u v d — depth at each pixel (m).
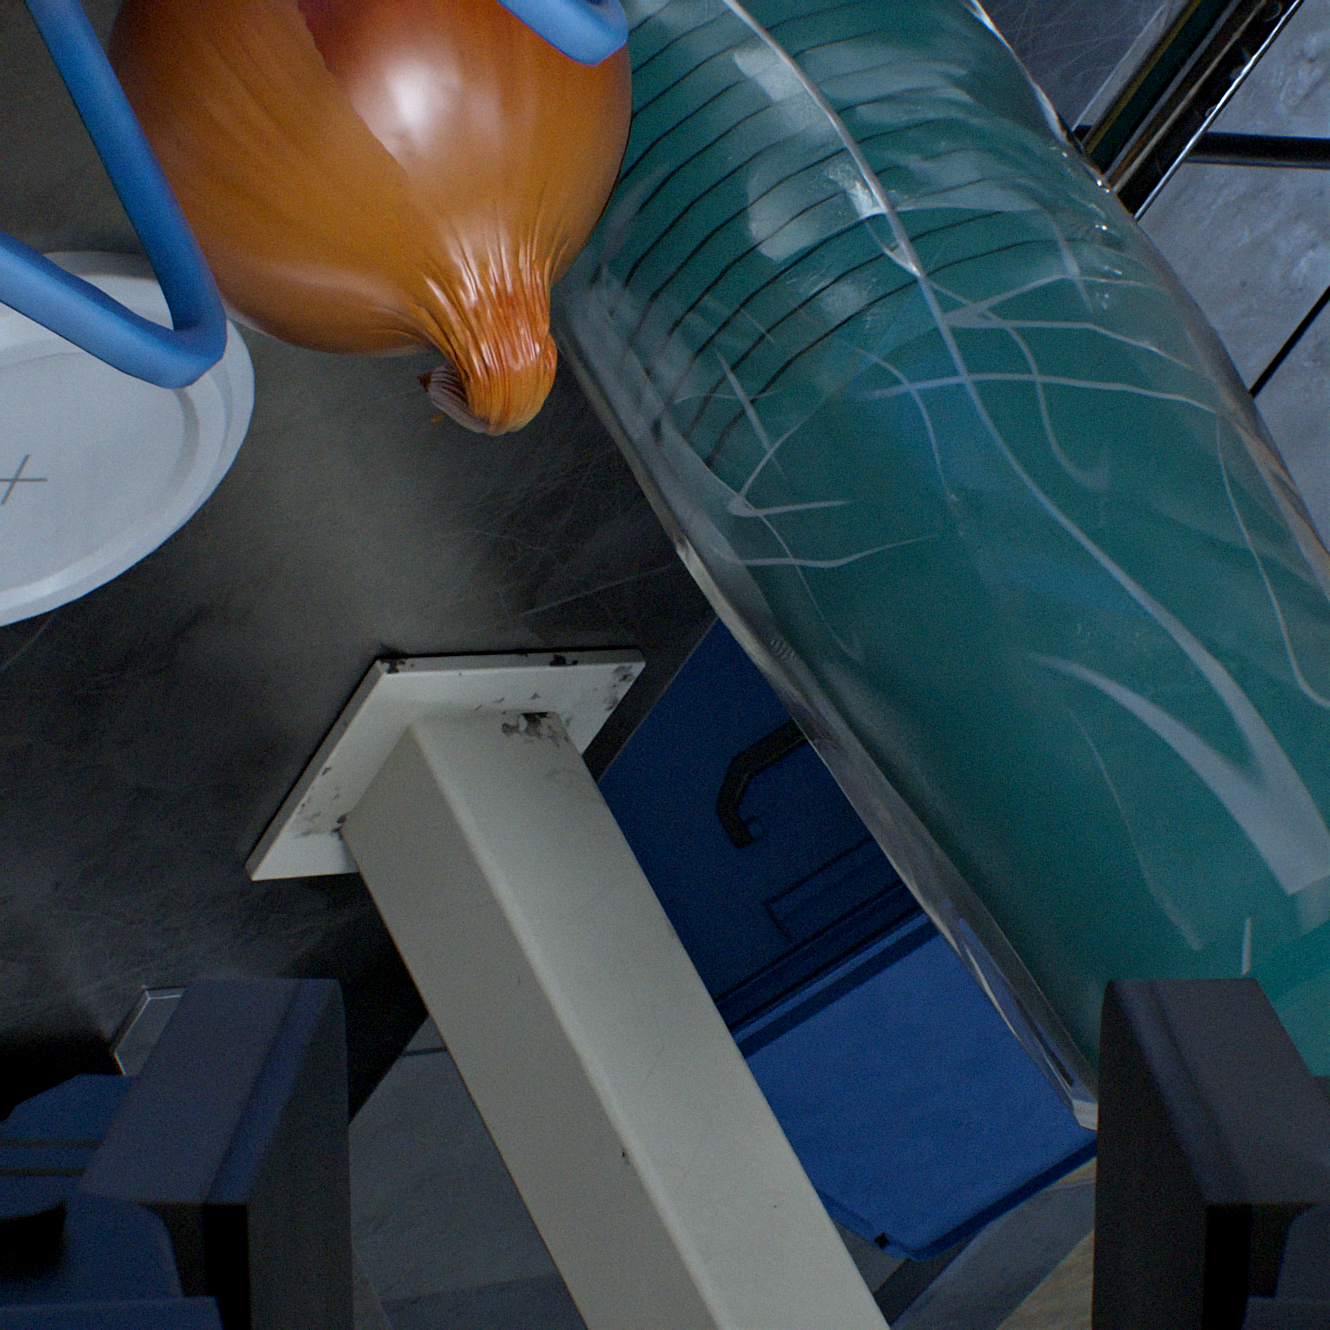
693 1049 0.744
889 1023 2.602
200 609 0.711
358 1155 3.155
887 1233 2.946
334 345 0.539
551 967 0.740
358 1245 3.307
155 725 0.736
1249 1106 0.144
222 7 0.513
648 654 0.802
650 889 0.770
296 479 0.691
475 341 0.519
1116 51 0.698
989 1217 3.001
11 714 0.710
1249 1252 0.132
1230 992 0.162
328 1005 0.162
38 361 0.614
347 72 0.508
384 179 0.512
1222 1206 0.132
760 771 2.575
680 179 0.581
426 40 0.509
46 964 0.792
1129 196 0.836
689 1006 0.752
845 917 2.519
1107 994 0.166
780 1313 0.706
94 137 0.436
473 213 0.516
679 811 2.594
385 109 0.509
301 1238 0.150
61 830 0.752
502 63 0.514
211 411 0.643
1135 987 0.163
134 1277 0.121
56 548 0.658
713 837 2.577
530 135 0.518
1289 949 0.514
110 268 0.611
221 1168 0.136
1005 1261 4.142
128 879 0.779
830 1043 2.584
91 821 0.754
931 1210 2.949
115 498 0.654
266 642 0.731
